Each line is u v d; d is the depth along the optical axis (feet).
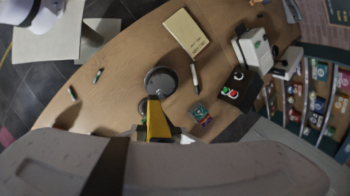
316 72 2.319
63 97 1.368
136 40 1.425
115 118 1.639
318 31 1.675
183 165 0.196
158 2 3.966
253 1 1.571
